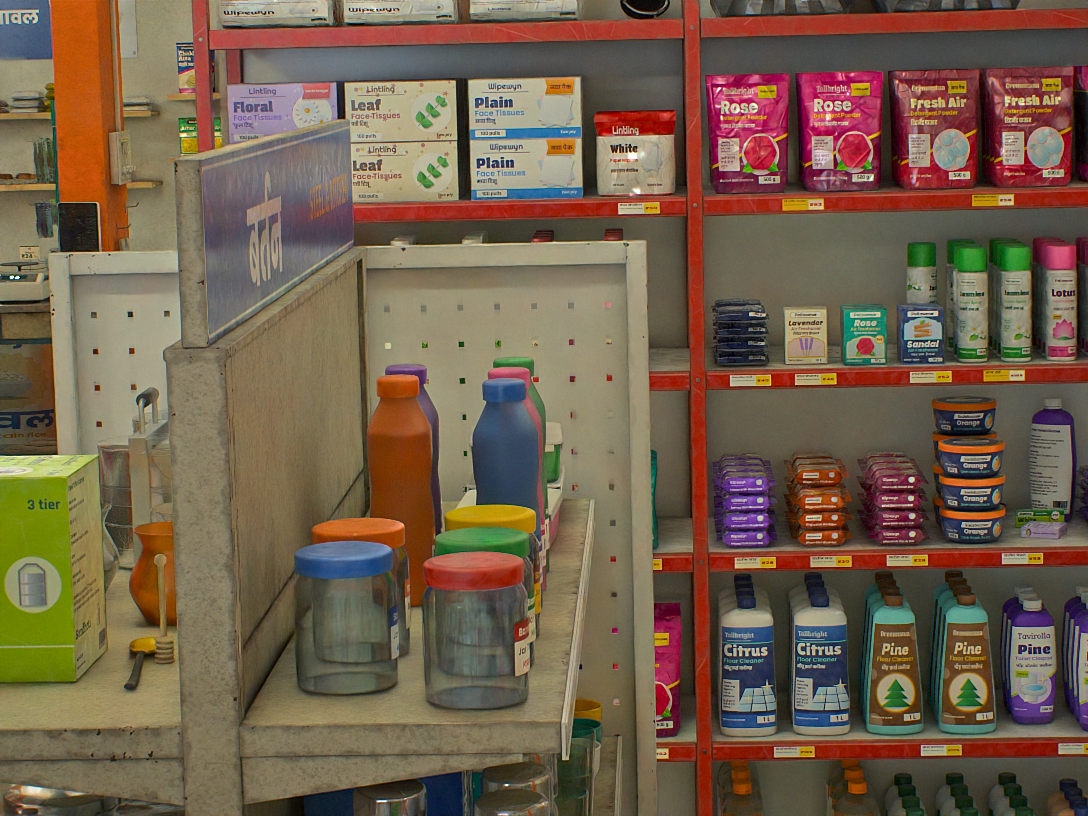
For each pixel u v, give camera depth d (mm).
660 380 4903
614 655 3676
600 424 3634
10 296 10685
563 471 3512
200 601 2431
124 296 3635
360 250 3520
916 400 5288
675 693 5029
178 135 13874
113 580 3135
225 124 5273
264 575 2668
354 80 5246
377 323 3627
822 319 4939
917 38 5194
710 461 5320
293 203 2988
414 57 5236
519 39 4831
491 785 2600
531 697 2524
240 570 2517
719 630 5163
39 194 13942
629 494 3645
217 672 2439
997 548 4923
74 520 2635
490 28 4830
